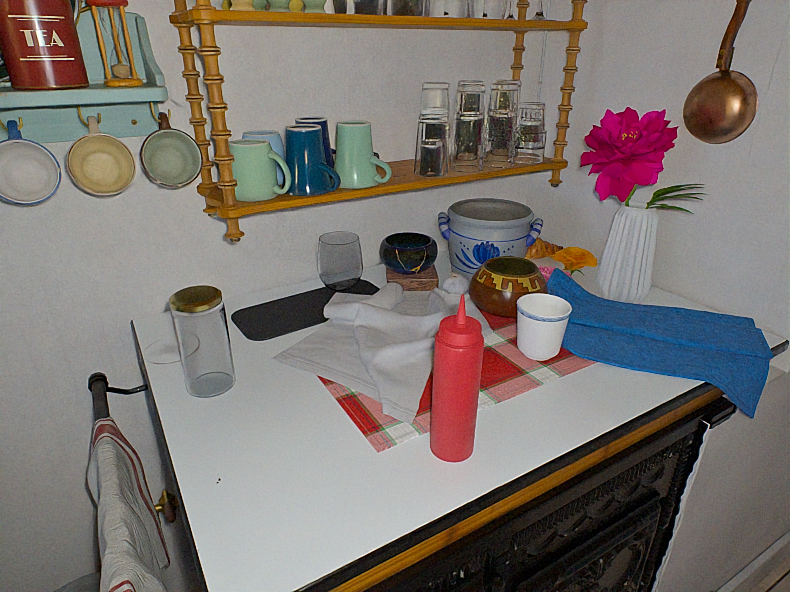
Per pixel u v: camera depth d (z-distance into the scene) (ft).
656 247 3.425
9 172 2.337
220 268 3.216
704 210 3.104
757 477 3.335
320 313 3.065
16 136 2.202
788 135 2.657
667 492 2.755
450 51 3.473
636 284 3.113
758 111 2.750
